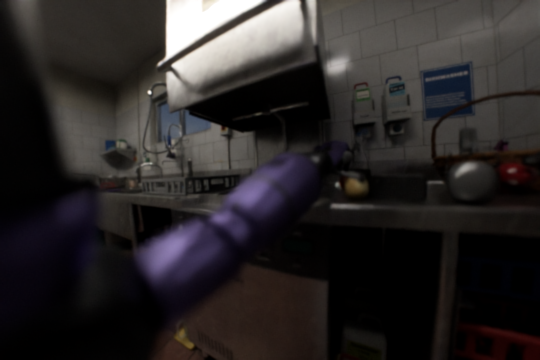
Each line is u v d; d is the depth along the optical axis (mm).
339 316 918
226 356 584
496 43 650
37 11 1179
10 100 68
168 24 626
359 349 610
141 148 2088
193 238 163
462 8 695
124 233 1041
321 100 993
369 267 975
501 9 610
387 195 464
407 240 599
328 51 1001
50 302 70
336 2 954
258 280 488
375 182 491
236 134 1360
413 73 813
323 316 404
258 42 443
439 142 786
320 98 994
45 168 81
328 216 398
